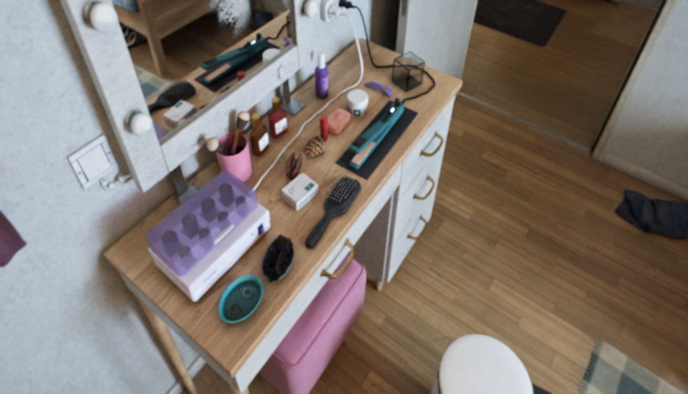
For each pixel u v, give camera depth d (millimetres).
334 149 1307
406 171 1428
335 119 1351
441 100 1473
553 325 1793
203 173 1232
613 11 3576
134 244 1072
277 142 1321
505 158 2425
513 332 1770
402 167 1377
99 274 1096
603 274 1955
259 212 1063
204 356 1010
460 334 1759
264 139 1267
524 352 1717
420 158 1510
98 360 1202
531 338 1755
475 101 2751
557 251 2030
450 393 1177
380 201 1317
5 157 811
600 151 2390
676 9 1879
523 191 2269
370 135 1265
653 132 2188
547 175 2347
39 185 885
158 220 1121
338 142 1327
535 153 2457
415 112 1424
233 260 1025
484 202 2214
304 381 1296
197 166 1249
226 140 1201
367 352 1703
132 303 1232
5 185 830
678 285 1928
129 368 1323
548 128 2600
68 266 1012
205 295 987
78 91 881
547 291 1894
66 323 1066
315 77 1422
